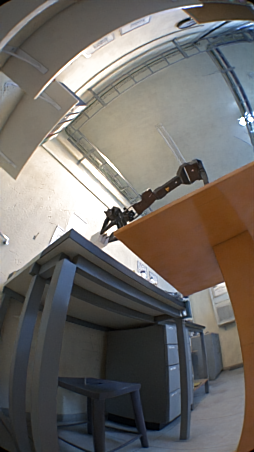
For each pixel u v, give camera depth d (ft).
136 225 0.989
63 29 0.545
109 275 1.552
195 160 2.045
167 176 9.437
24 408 0.427
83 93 4.486
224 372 5.109
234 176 0.727
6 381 1.148
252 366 0.432
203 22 0.775
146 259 1.240
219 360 5.699
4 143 2.343
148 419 1.355
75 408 1.619
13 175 2.896
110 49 2.077
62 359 2.359
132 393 1.389
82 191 6.005
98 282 1.460
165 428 1.115
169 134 7.607
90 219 5.646
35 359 0.635
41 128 2.275
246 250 0.927
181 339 2.158
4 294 2.109
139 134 7.687
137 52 3.079
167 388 1.800
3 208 2.941
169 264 1.294
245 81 4.498
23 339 0.939
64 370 2.207
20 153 2.564
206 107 6.265
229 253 1.007
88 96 5.409
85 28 0.589
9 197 3.184
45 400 0.415
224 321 7.496
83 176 6.554
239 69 4.040
